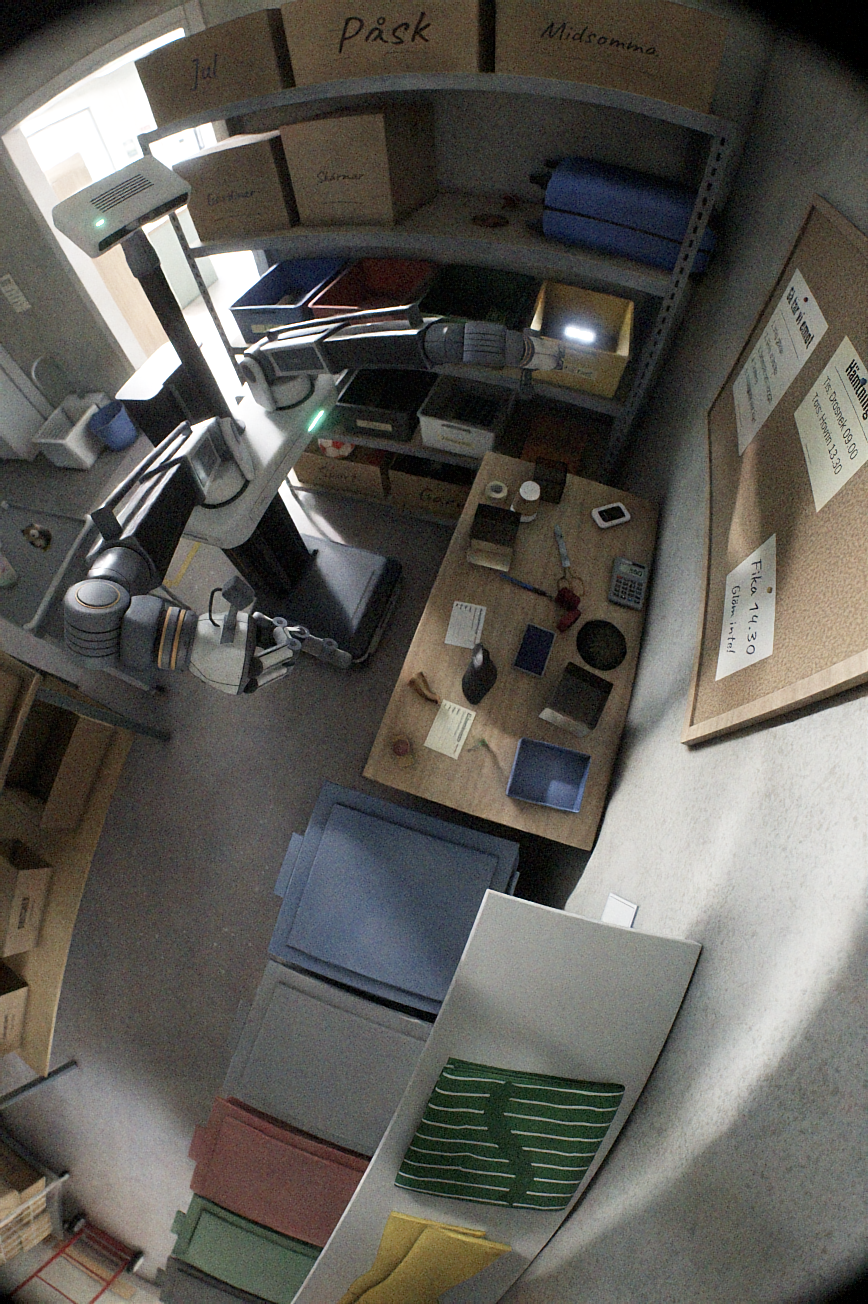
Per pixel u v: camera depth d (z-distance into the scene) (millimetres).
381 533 2178
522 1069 343
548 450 1552
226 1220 638
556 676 944
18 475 2645
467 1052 353
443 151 805
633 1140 283
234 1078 814
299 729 1911
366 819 996
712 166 420
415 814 1006
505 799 876
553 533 1048
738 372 608
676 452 1000
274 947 924
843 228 228
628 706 929
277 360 866
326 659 483
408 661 971
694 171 613
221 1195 668
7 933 1224
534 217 860
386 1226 275
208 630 383
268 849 1765
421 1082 344
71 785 1491
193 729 1934
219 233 914
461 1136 311
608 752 890
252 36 303
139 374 834
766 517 477
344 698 1941
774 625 420
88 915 1680
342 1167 719
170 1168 1240
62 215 343
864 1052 133
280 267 1303
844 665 282
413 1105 335
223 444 814
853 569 292
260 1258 578
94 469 2527
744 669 469
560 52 306
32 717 1565
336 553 1855
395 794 1812
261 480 967
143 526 433
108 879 1734
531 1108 320
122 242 477
